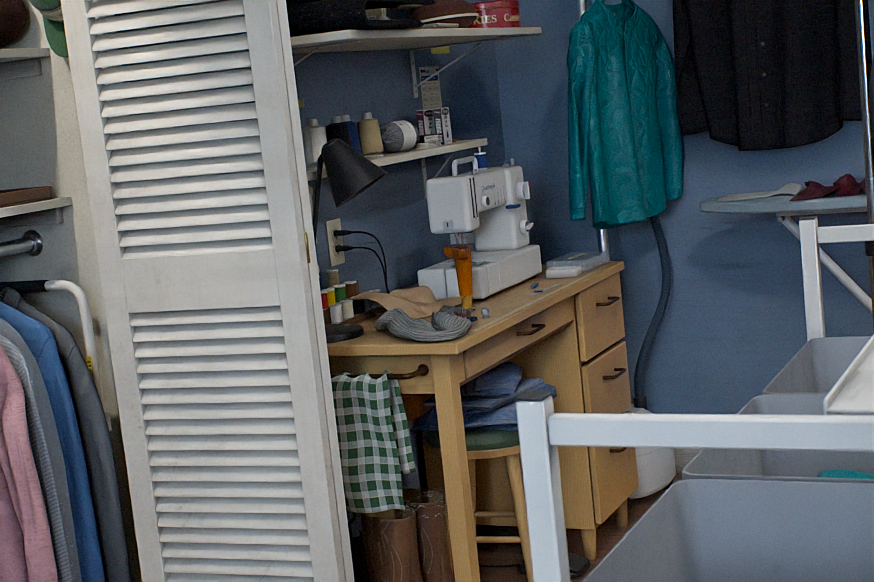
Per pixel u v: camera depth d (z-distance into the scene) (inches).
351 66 143.01
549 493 46.75
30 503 111.22
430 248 157.87
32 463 110.98
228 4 103.30
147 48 106.52
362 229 143.84
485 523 150.33
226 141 105.41
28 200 120.05
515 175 144.94
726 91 159.19
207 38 104.72
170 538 112.39
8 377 110.44
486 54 173.95
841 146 160.35
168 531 112.86
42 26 122.38
